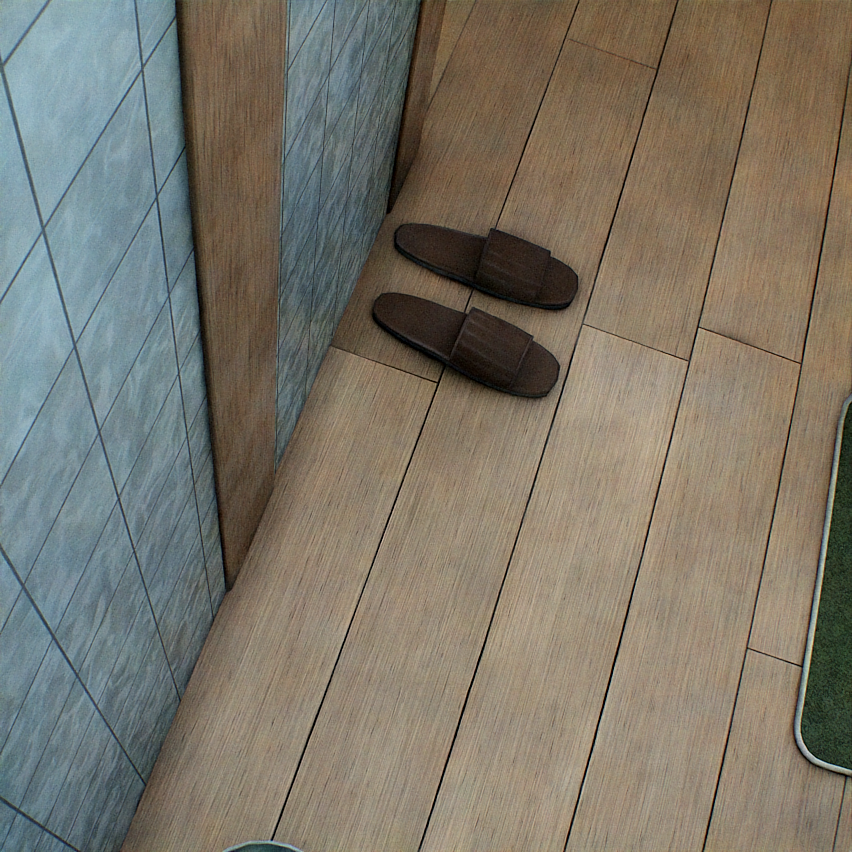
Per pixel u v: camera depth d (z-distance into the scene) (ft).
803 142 6.116
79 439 2.167
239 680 4.466
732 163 5.974
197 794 4.253
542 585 4.805
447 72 5.988
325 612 4.634
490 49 6.103
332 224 4.141
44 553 2.181
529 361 5.213
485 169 5.732
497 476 5.000
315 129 3.294
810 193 5.959
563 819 4.389
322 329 4.786
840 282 5.725
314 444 4.953
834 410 5.381
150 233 2.168
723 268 5.659
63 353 1.929
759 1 6.577
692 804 4.477
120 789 3.745
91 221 1.847
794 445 5.266
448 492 4.936
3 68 1.370
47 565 2.223
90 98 1.666
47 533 2.160
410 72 4.653
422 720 4.492
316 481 4.879
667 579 4.890
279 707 4.441
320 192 3.705
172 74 1.974
